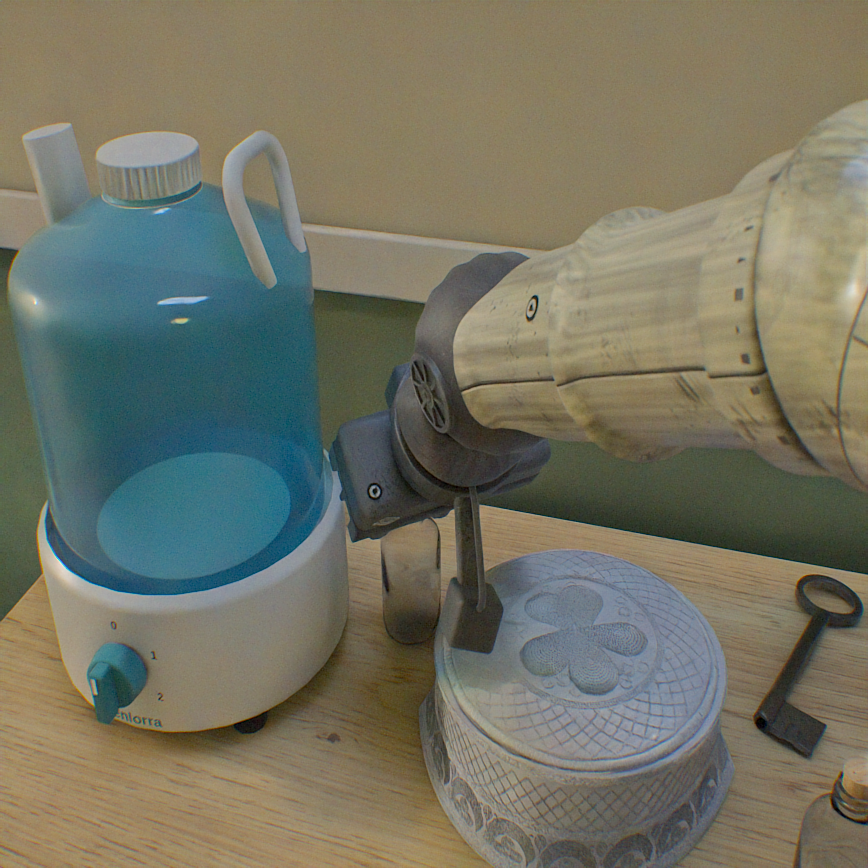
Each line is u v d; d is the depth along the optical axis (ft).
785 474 2.395
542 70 2.160
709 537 2.527
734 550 2.522
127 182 1.697
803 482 2.390
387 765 1.944
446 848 1.796
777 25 1.992
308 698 2.083
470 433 1.378
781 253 0.719
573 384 1.051
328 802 1.877
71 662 1.987
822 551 2.452
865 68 1.979
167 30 2.371
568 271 1.056
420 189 2.356
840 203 0.697
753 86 2.052
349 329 2.574
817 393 0.711
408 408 1.493
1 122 2.613
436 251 2.379
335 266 2.474
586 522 2.614
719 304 0.795
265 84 2.357
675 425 0.950
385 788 1.901
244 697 1.938
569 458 2.547
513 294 1.198
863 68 1.980
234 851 1.796
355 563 2.425
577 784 1.660
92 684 1.791
